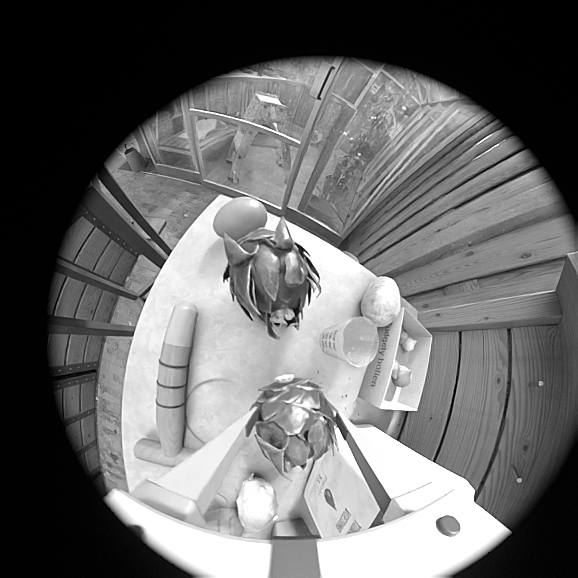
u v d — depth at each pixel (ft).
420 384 0.862
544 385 0.250
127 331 0.948
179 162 1.782
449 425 0.691
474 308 0.709
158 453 0.252
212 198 2.566
